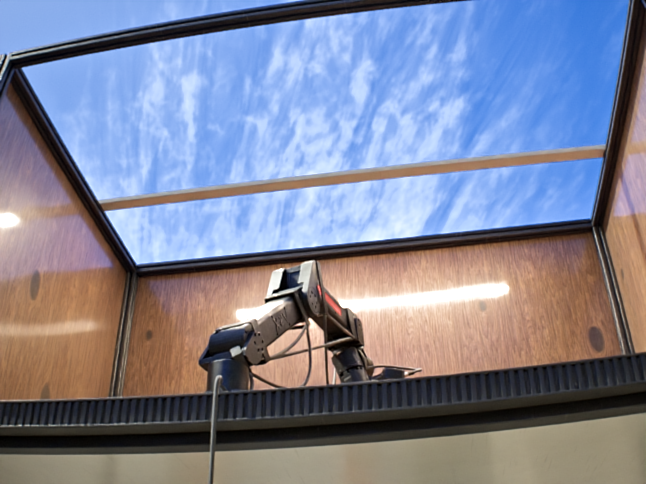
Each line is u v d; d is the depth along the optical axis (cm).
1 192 154.9
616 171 187.0
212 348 111.4
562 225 210.7
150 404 97.7
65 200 187.0
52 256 176.8
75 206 192.8
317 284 140.6
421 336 200.0
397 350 198.7
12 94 162.5
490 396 91.3
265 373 200.8
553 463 116.3
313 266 141.0
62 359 175.9
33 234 168.1
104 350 201.7
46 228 175.0
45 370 166.4
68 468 116.6
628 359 90.8
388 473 116.9
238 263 221.0
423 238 215.2
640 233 171.2
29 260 165.0
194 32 152.6
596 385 89.6
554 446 109.6
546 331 194.5
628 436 108.1
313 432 96.3
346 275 215.3
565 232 210.6
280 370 200.6
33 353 161.8
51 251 176.5
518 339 194.6
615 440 109.2
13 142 161.8
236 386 104.6
